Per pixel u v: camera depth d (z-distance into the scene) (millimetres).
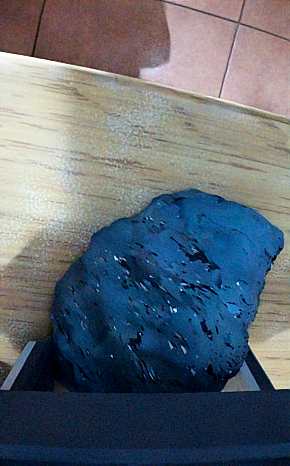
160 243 158
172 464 95
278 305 206
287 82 1044
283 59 1021
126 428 104
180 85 997
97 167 166
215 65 996
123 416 108
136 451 97
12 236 169
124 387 161
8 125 154
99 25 915
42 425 104
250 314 165
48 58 918
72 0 884
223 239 157
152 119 164
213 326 155
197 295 155
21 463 94
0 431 100
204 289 156
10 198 164
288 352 219
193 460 96
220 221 164
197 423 106
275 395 116
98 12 904
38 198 166
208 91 1015
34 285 178
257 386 143
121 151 166
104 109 159
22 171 161
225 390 181
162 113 164
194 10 943
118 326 160
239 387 156
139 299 161
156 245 157
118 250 164
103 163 166
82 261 165
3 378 190
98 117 160
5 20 870
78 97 156
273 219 190
